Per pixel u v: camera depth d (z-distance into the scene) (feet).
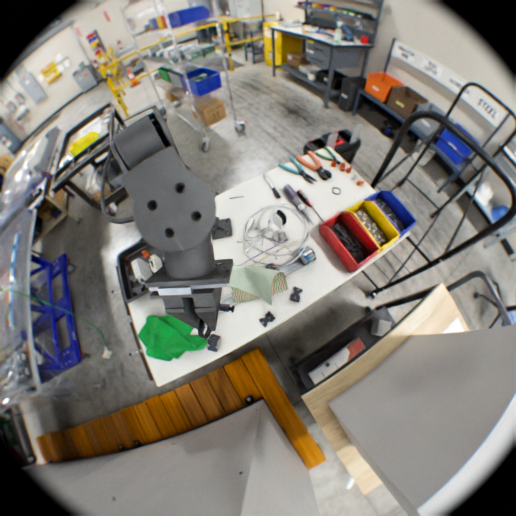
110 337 4.826
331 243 2.158
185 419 3.689
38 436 3.439
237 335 1.978
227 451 1.913
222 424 3.076
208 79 4.932
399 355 1.811
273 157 6.623
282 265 2.177
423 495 0.357
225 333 1.992
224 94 8.735
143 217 0.409
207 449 2.171
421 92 5.065
